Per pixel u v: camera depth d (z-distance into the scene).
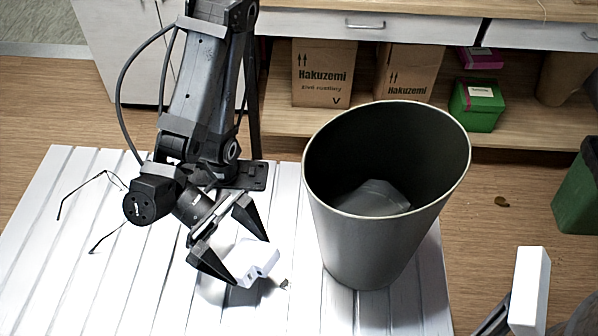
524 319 0.436
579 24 1.454
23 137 2.169
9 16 2.767
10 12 2.792
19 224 0.915
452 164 0.735
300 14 1.471
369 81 2.162
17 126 2.212
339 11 1.457
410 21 1.473
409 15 1.457
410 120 0.767
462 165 0.690
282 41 2.333
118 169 1.024
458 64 2.261
